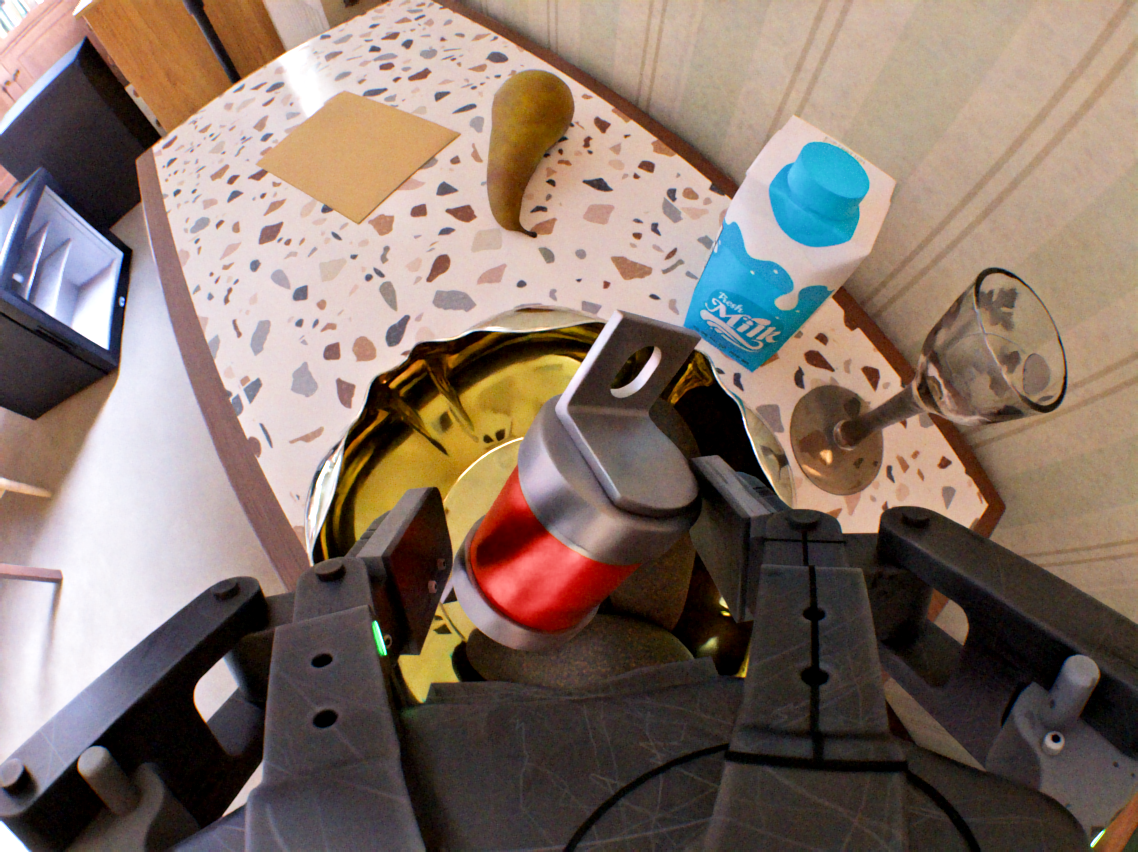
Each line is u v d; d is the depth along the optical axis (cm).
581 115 34.2
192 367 28.7
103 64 75.2
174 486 88.6
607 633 18.1
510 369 25.2
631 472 8.9
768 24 21.4
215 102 37.6
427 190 32.1
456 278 29.9
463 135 33.6
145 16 55.4
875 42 16.8
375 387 21.3
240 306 29.8
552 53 37.1
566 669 17.4
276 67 38.6
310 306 29.6
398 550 8.2
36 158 69.5
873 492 26.2
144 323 100.2
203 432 91.9
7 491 87.2
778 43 22.0
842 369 28.3
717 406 22.8
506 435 26.5
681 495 9.1
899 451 26.8
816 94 22.8
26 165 67.9
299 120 35.3
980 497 25.9
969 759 48.7
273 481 26.5
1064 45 7.8
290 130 34.9
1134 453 14.8
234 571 84.1
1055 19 7.3
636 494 8.4
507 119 27.9
